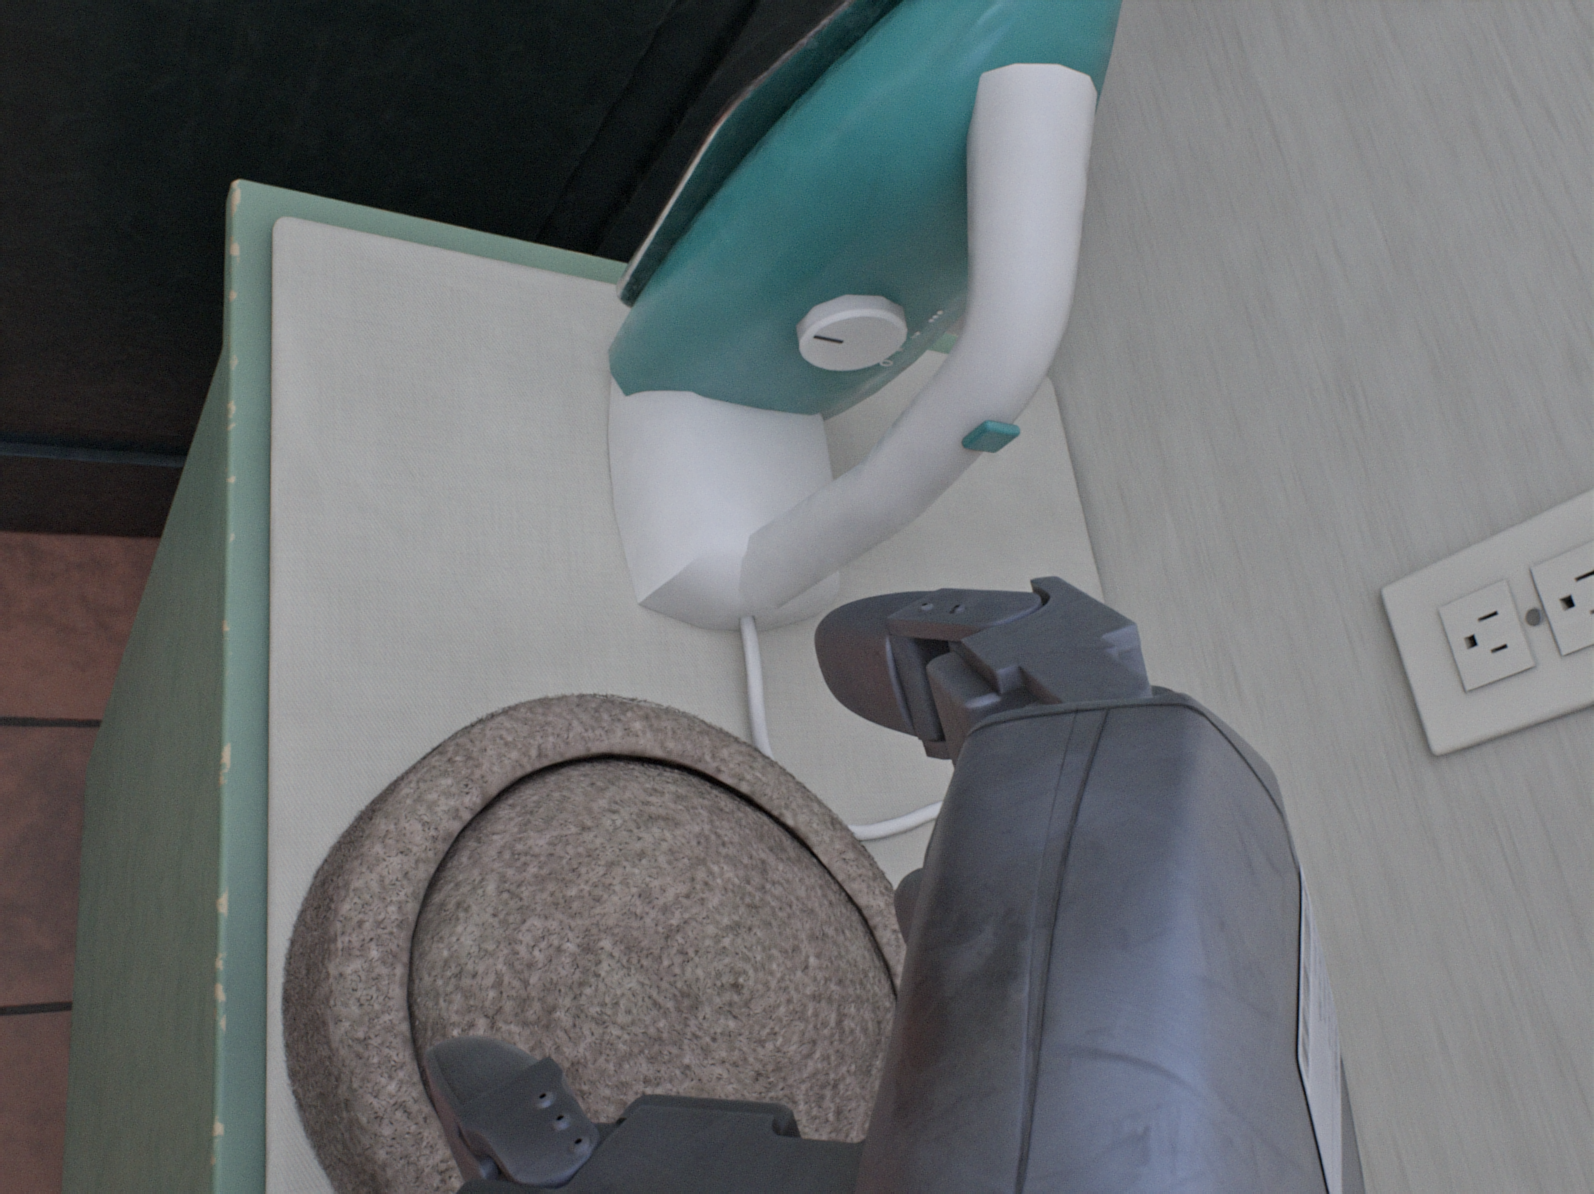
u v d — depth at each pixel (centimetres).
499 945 37.6
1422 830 53.1
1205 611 63.4
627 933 38.1
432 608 49.5
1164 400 66.7
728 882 40.4
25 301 96.3
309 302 51.9
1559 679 48.4
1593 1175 46.6
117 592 129.3
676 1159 15.3
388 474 50.7
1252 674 60.8
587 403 56.7
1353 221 58.1
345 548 48.7
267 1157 40.4
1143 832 13.7
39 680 122.8
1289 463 60.0
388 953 37.8
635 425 54.5
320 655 46.7
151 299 98.7
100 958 89.9
